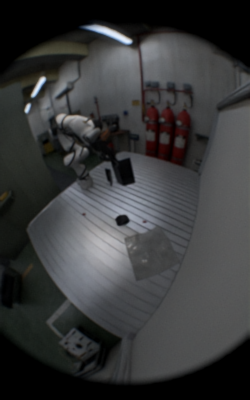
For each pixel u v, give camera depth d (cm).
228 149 33.4
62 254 57.6
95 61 76.9
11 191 86.1
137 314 33.4
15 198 95.1
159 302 37.1
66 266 52.2
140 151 248.6
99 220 75.4
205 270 23.6
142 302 38.3
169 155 194.8
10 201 87.9
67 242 63.8
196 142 153.1
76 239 66.7
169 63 51.4
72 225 74.5
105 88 148.1
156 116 144.2
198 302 15.3
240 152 21.0
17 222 105.2
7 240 87.9
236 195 22.6
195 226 60.9
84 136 40.1
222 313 5.6
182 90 88.3
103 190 97.0
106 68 96.2
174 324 14.7
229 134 30.8
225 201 30.3
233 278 10.1
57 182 245.3
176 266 50.0
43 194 140.2
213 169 58.5
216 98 64.6
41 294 75.1
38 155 106.7
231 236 19.0
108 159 46.9
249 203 14.5
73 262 54.5
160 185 97.3
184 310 17.4
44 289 82.0
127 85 127.1
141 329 25.6
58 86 162.3
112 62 78.6
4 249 80.8
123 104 170.8
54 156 418.1
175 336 9.3
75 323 56.7
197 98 87.9
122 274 50.2
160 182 100.6
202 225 48.5
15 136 61.1
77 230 71.5
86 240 65.0
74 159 74.2
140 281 46.8
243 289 5.5
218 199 38.3
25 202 113.0
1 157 55.5
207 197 57.5
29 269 97.2
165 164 124.9
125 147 264.6
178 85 86.1
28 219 124.6
